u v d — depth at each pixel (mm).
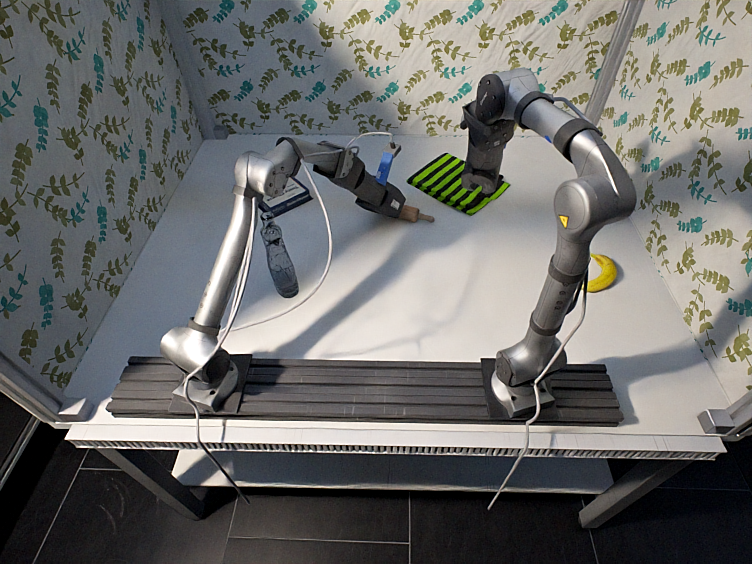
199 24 1328
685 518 1484
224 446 868
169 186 1334
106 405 854
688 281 1028
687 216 1035
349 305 1070
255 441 850
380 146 1546
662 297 1088
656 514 1492
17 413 1484
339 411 845
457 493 1536
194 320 784
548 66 1400
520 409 812
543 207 1321
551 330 694
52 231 879
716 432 850
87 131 975
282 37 1351
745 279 862
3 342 729
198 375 764
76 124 941
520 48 1361
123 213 1109
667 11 1123
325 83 1454
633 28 1277
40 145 846
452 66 1405
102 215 1029
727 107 915
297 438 854
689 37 1037
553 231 1250
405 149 1534
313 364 914
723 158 925
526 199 1347
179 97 1388
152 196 1241
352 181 1013
